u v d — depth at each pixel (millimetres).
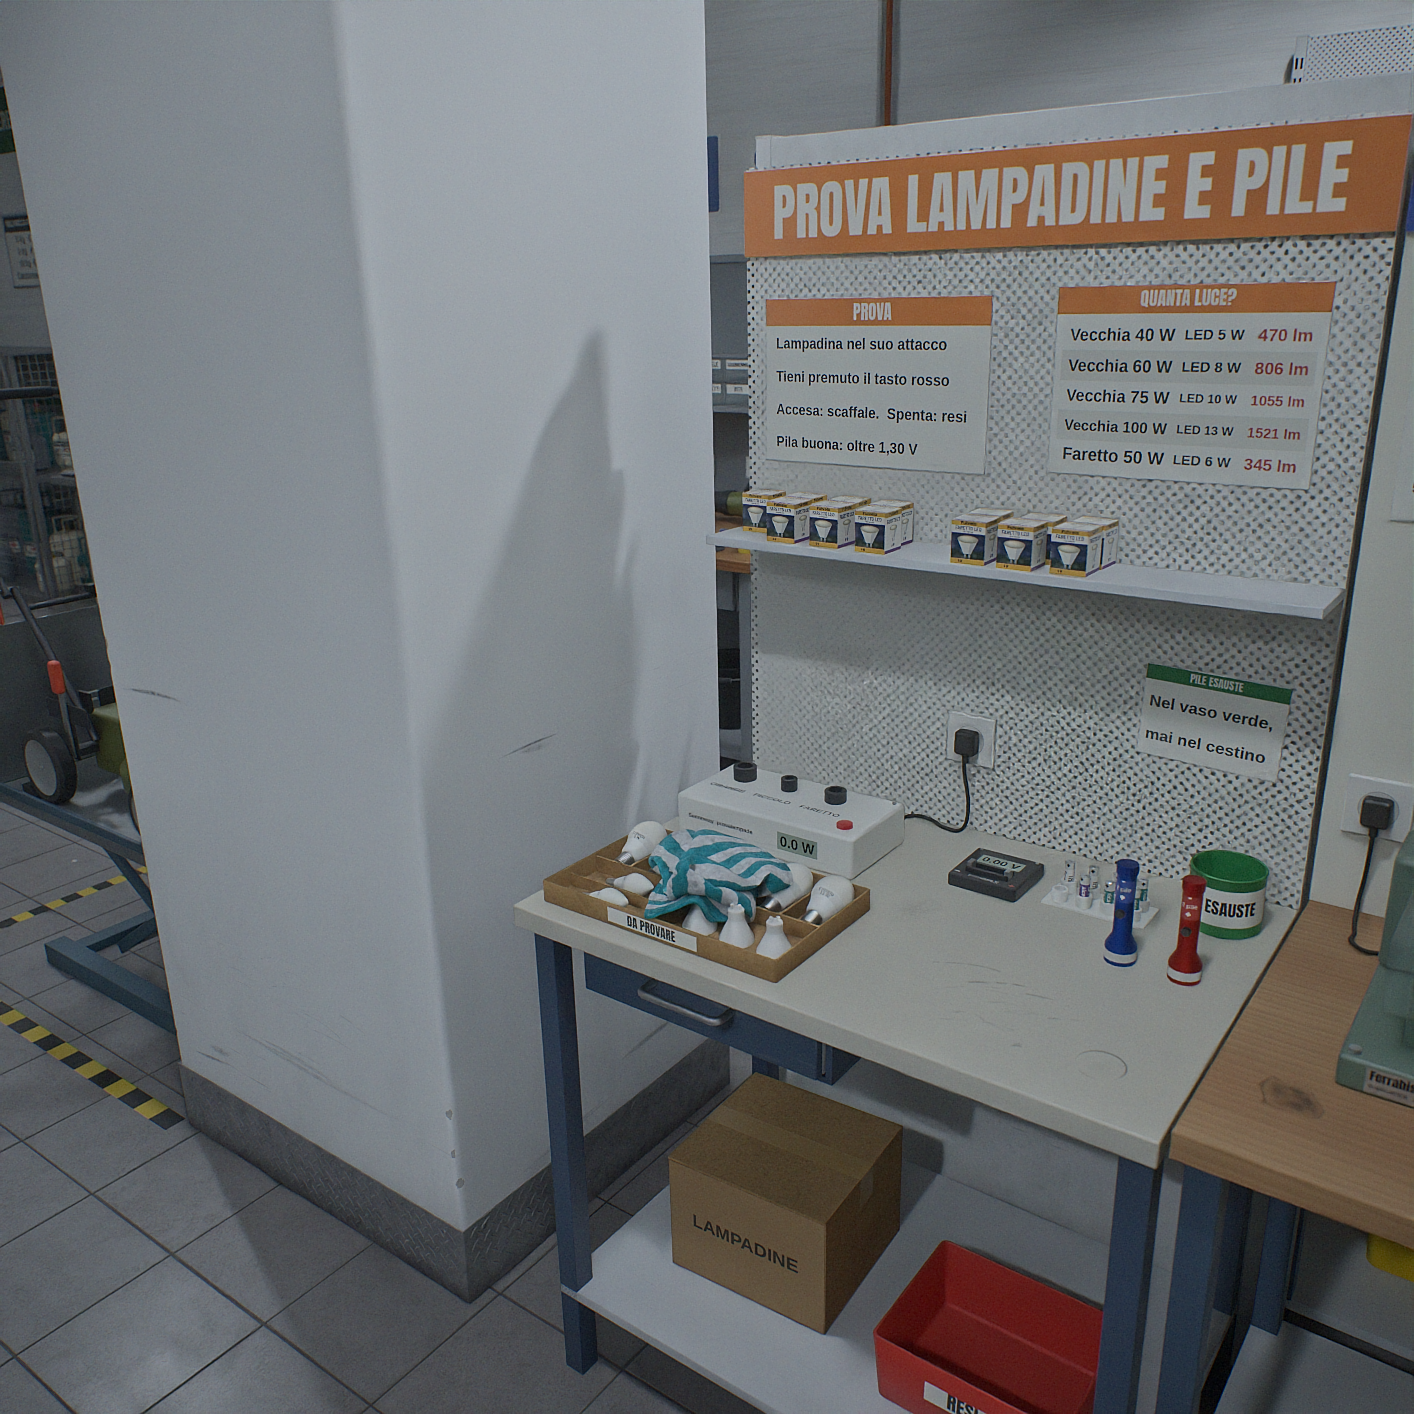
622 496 2246
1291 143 1536
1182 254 1649
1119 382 1740
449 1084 2148
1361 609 1636
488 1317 2260
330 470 1882
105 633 2433
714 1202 2034
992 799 2100
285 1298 2312
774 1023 1598
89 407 2244
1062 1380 1884
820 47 4341
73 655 3427
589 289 2086
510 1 1848
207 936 2518
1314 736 1714
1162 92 3739
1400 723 1644
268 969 2405
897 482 1990
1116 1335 1446
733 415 4931
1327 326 1570
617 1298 2061
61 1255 2428
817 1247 1934
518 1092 2299
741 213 4703
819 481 2075
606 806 2363
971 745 2000
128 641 2387
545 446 2066
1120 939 1647
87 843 4286
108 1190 2604
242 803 2296
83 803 3185
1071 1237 2173
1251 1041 1449
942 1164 2379
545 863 2249
